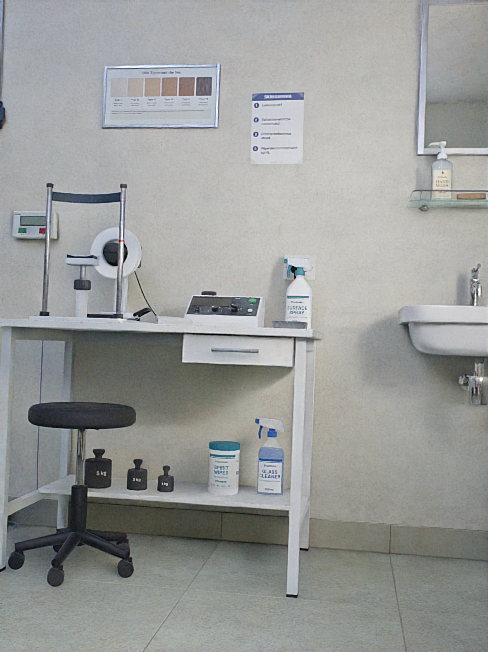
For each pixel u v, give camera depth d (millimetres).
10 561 2277
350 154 2693
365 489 2657
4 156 2889
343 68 2704
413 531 2620
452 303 2628
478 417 2606
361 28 2697
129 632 1827
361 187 2684
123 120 2815
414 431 2637
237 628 1880
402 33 2675
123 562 2243
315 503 2682
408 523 2633
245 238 2742
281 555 2550
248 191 2745
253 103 2749
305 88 2722
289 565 2130
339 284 2688
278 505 2388
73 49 2858
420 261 2648
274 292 2722
